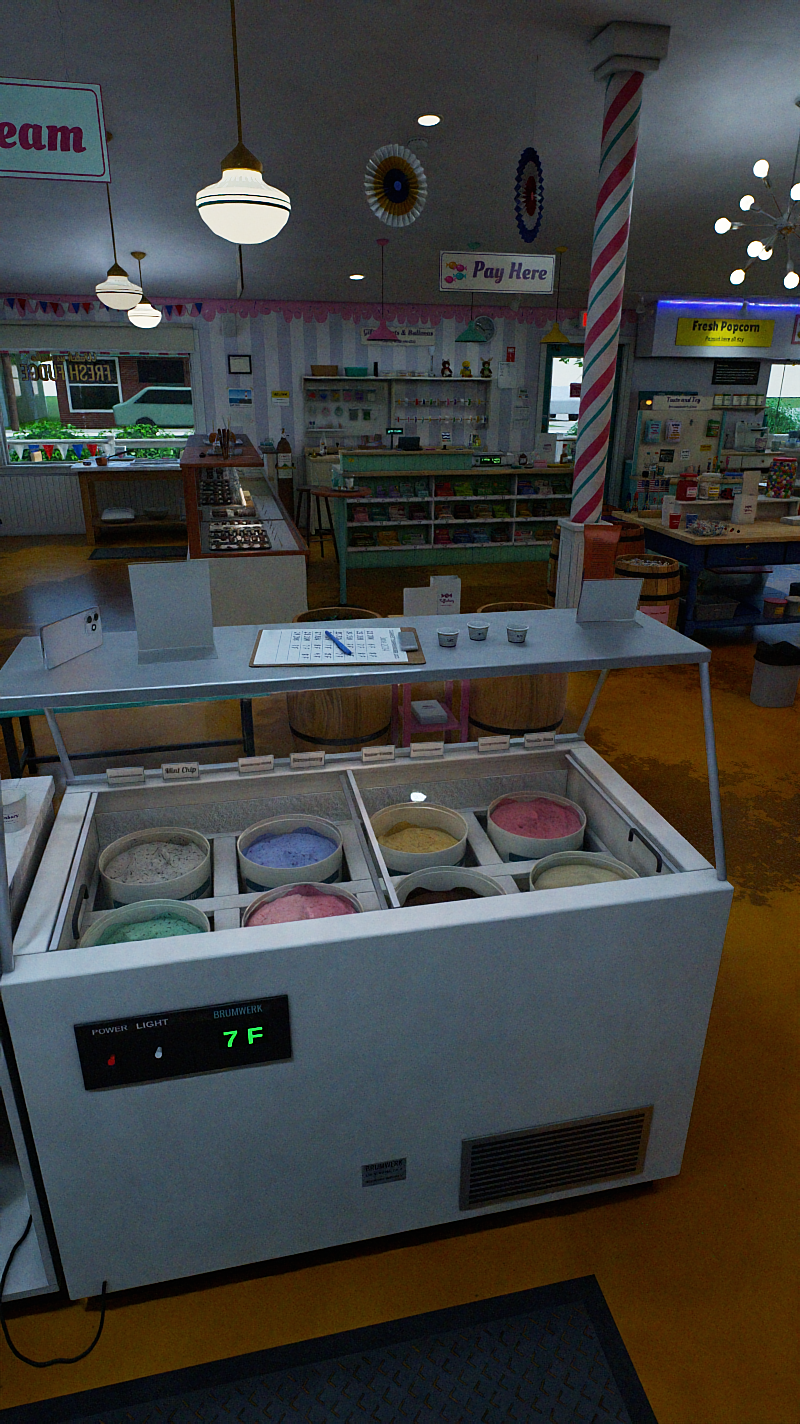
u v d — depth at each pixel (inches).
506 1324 64.41
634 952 61.34
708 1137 80.42
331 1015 57.38
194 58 170.97
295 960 54.96
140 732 170.27
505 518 320.90
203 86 182.10
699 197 255.23
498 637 64.35
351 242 288.44
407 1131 63.25
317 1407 58.73
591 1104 66.61
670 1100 68.52
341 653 59.77
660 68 179.73
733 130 210.33
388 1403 58.99
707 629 243.27
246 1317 64.75
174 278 325.57
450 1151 65.11
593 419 189.51
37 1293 62.33
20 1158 57.19
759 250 197.79
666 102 194.87
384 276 330.54
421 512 315.29
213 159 219.09
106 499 377.24
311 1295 66.33
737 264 327.10
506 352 391.17
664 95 191.54
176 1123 58.02
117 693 53.17
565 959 60.12
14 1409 58.80
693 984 63.96
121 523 355.55
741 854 128.32
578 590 203.62
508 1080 63.53
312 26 160.93
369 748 79.53
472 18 159.73
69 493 372.96
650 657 60.76
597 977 61.48
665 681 201.28
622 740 168.33
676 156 224.98
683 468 313.73
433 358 385.11
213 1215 62.15
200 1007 54.57
